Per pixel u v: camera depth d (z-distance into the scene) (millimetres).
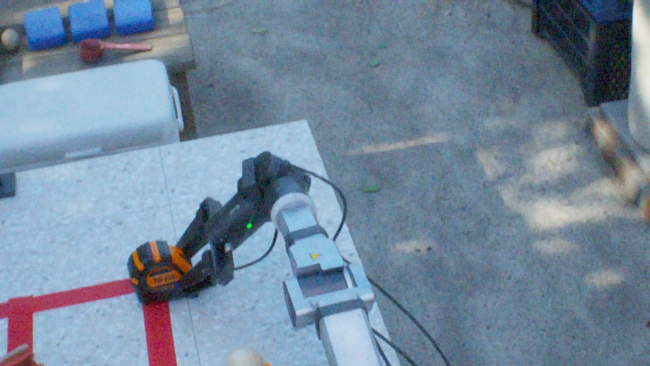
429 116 3431
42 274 1730
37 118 2254
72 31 2720
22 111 2280
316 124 3442
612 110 3210
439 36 3812
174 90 2496
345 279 1341
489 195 3099
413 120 3420
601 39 3240
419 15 3938
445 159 3249
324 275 1345
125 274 1717
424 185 3159
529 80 3553
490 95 3500
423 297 2794
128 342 1597
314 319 1307
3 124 2246
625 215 2983
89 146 2217
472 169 3200
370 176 3212
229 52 3831
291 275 1687
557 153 3229
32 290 1702
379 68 3674
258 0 4121
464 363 2603
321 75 3666
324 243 1387
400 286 2832
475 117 3410
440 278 2844
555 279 2807
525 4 3948
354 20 3944
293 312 1323
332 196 1833
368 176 3213
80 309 1660
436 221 3027
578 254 2874
